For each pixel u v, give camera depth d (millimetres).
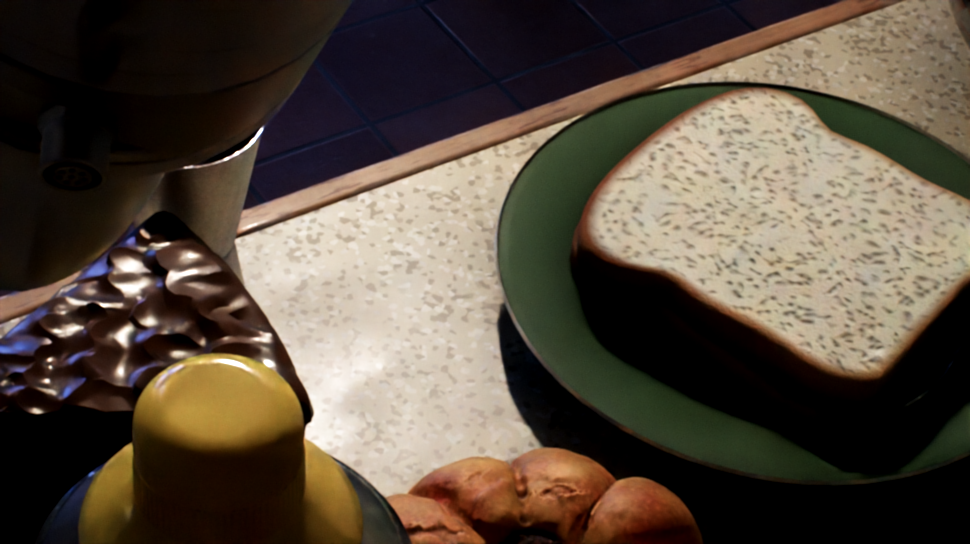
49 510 550
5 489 541
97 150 283
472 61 2224
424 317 653
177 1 259
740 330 609
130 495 399
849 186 655
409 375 634
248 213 681
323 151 2101
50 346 541
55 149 281
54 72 275
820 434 606
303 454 395
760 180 655
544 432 621
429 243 677
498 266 642
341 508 409
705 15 2315
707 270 622
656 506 558
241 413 385
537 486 559
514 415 626
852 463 596
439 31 2258
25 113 288
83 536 404
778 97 686
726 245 631
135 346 544
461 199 694
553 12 2297
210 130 298
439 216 687
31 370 532
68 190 288
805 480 588
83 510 409
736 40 768
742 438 601
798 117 679
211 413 384
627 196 644
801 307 614
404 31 2253
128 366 539
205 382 390
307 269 664
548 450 575
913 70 763
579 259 636
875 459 598
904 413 615
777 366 607
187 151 301
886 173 661
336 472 418
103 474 413
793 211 644
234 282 564
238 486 380
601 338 628
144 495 390
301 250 670
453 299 659
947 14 791
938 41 778
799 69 758
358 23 2258
